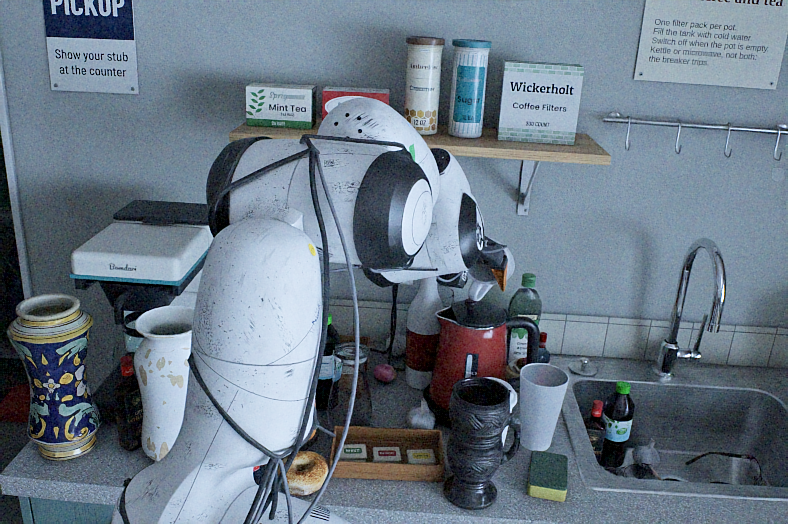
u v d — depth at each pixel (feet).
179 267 4.054
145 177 5.286
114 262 4.035
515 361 5.106
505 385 4.219
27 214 5.444
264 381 1.851
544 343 4.762
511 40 4.798
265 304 1.821
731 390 5.192
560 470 4.028
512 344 5.247
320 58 4.911
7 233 10.874
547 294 5.436
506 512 3.830
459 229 3.216
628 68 4.817
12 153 5.260
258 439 1.879
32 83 5.081
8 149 5.226
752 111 4.868
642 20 4.703
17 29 4.949
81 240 5.496
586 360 5.307
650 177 5.073
